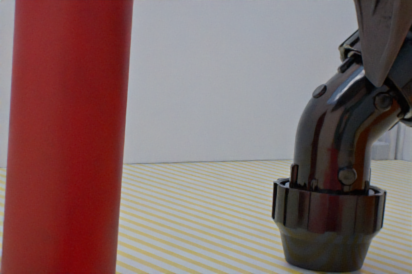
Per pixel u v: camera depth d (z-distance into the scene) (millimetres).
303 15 1049
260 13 1016
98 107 489
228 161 1016
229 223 706
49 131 485
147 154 960
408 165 1091
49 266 491
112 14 487
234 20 999
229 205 775
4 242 506
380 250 657
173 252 607
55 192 488
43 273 492
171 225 685
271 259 608
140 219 697
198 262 587
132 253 597
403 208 821
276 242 657
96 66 485
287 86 1049
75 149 486
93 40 483
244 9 1004
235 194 826
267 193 843
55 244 490
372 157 1111
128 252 599
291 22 1041
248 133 1027
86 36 481
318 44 1066
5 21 860
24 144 491
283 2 1031
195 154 992
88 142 488
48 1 479
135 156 952
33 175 489
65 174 487
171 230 669
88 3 480
